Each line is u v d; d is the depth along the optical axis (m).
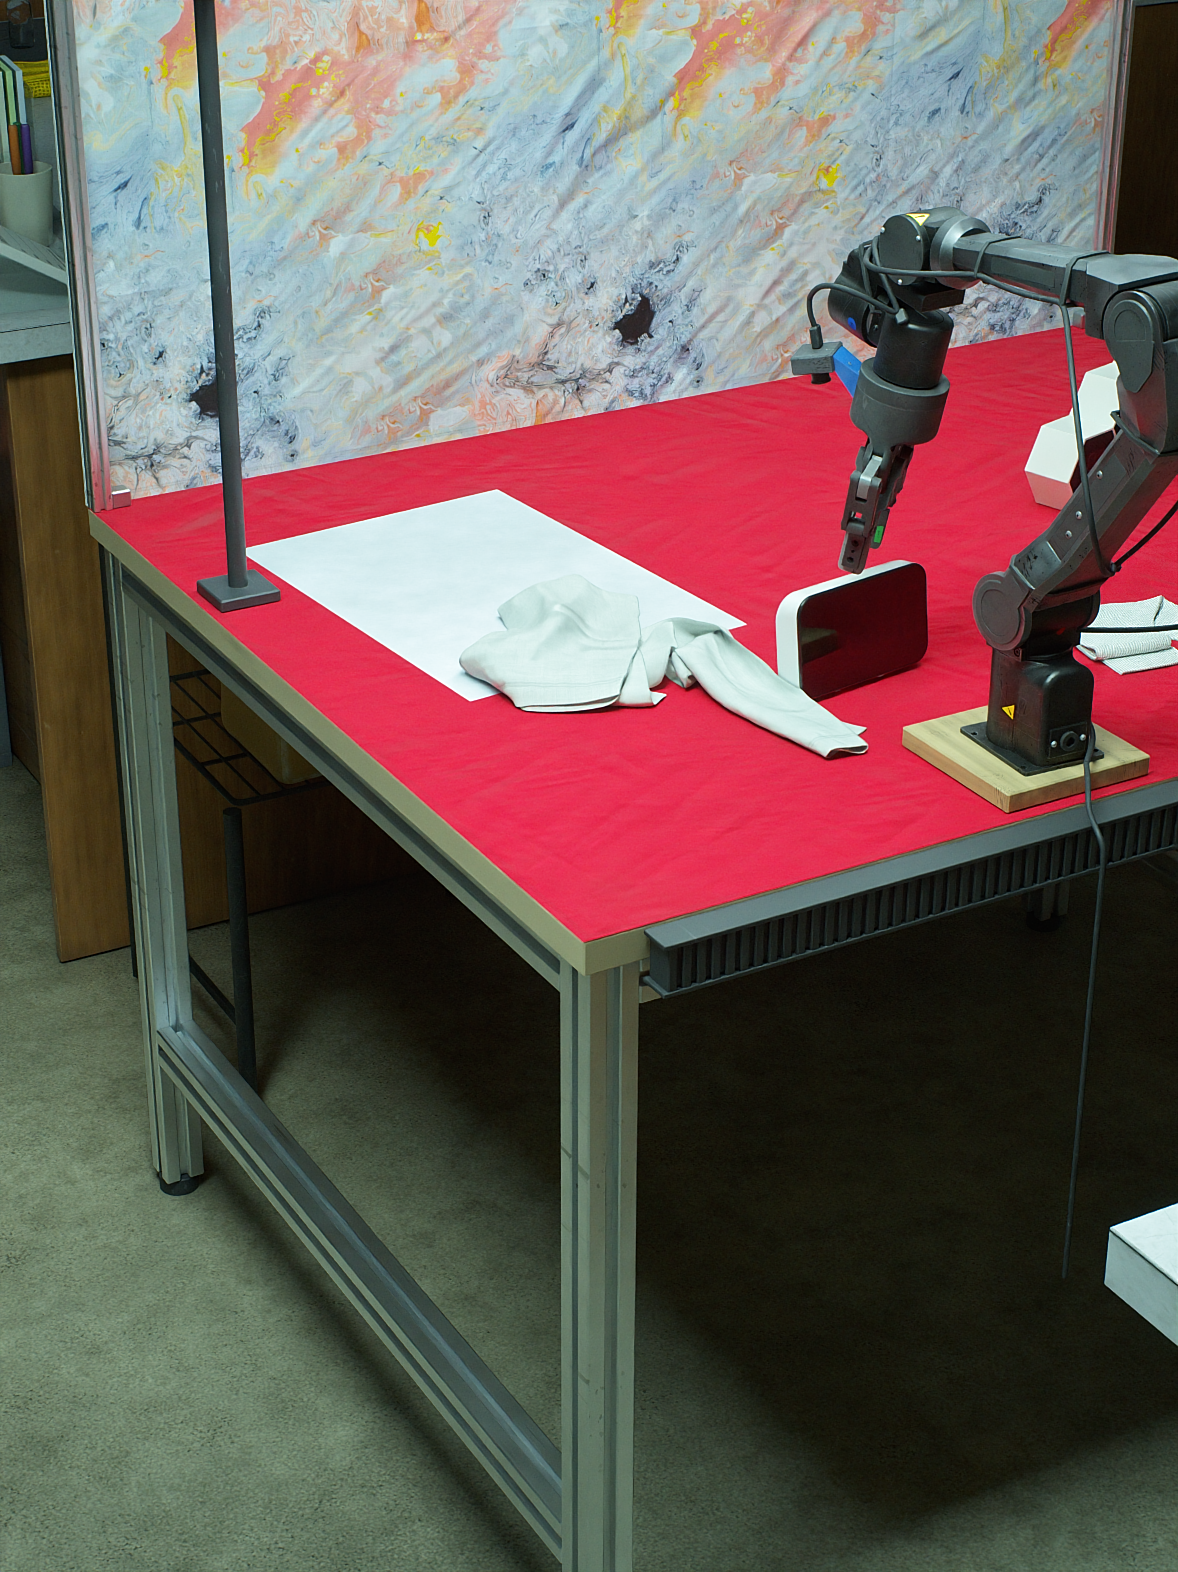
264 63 2.730
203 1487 2.712
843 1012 3.504
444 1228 3.092
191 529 2.767
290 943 3.656
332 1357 2.891
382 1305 2.607
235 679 2.586
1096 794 2.250
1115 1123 3.282
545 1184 3.168
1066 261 2.092
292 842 3.703
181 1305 2.968
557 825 2.200
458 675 2.455
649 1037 3.450
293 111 2.765
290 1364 2.880
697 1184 3.169
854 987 3.559
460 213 2.901
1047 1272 3.023
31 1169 3.194
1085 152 3.278
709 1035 3.454
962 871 2.159
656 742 2.335
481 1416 2.464
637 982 2.090
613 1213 2.182
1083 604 2.232
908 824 2.203
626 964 2.078
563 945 2.066
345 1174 3.185
